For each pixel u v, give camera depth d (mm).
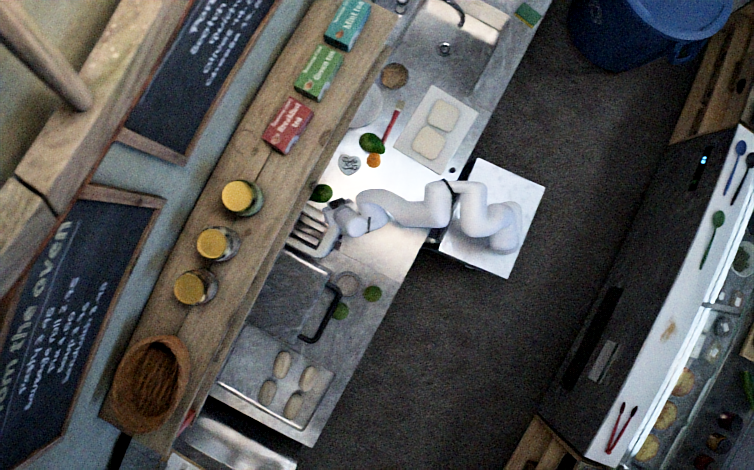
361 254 2347
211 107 1240
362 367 3201
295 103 1504
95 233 955
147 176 1112
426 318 3256
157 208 1200
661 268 2714
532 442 3168
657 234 2936
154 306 1503
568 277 3357
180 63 970
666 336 2468
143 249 1292
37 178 568
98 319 1152
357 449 3167
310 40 1593
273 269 2167
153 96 932
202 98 1168
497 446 3254
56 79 499
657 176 3291
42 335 887
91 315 1100
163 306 1506
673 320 2476
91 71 611
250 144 1559
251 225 1547
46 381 975
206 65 1093
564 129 3406
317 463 3137
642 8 2592
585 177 3403
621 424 2423
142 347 1417
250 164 1556
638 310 2719
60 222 627
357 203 1987
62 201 614
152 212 1208
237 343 2266
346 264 2338
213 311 1521
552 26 3438
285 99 1576
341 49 1594
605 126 3436
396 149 2381
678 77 3515
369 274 2346
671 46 2797
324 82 1516
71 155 590
